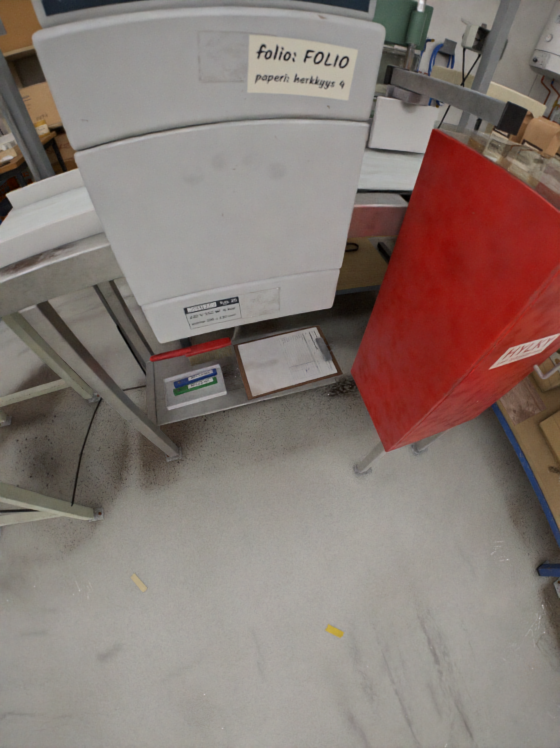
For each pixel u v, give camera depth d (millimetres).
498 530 966
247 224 312
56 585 715
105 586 754
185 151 217
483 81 569
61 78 123
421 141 564
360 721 605
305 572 869
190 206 269
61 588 714
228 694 629
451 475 1079
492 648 728
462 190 302
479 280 327
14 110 281
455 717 601
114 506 903
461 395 498
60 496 883
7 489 494
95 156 186
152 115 178
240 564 863
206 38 140
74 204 376
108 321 1332
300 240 356
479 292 333
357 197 417
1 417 940
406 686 670
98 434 1033
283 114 215
